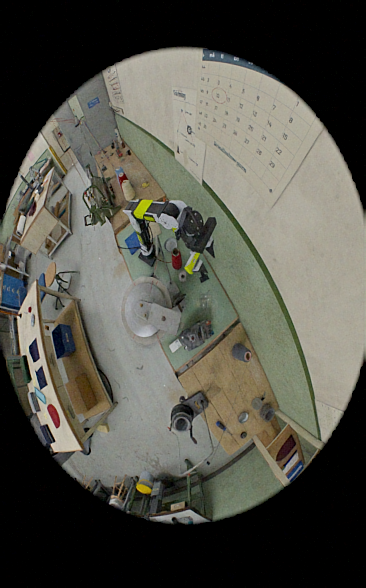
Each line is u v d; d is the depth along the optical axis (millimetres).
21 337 601
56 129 1999
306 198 170
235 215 449
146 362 1442
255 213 352
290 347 419
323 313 220
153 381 1391
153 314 513
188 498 544
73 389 957
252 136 201
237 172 325
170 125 436
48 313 1522
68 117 593
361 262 78
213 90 175
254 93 113
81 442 497
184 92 240
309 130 78
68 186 2280
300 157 131
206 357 805
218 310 852
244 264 547
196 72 152
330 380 199
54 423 448
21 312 664
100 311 1565
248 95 126
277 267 362
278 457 418
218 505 491
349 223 88
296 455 385
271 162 203
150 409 1303
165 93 295
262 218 335
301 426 407
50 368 611
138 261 925
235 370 780
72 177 2375
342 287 143
